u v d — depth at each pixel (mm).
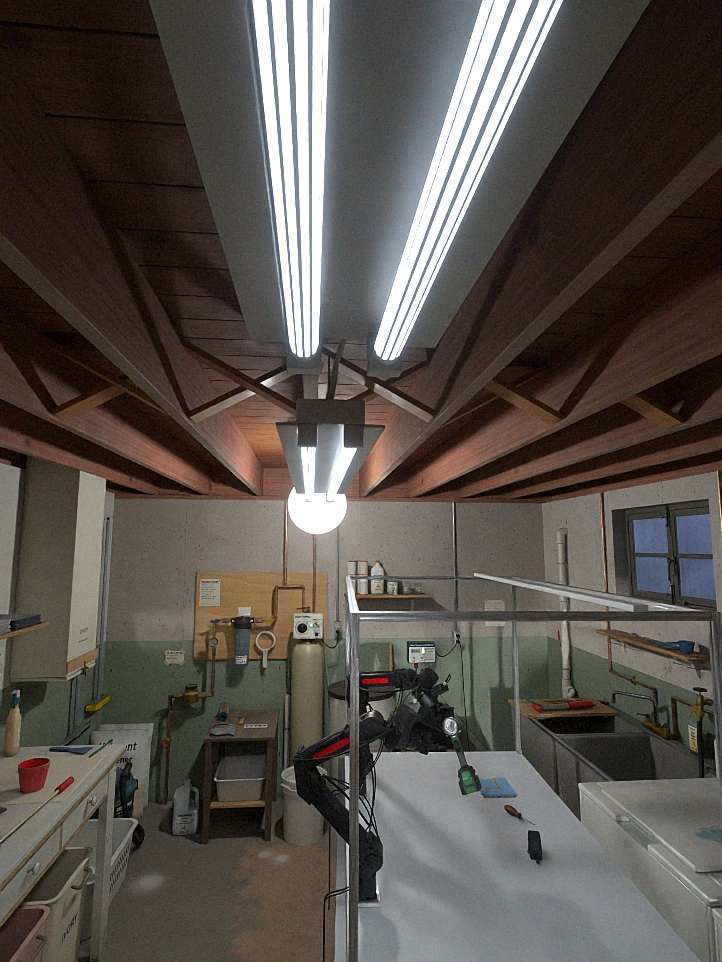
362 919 1411
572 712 3045
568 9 204
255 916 2627
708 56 519
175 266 1203
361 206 331
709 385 1607
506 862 1668
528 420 1948
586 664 3595
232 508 4097
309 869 3010
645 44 619
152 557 4001
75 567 2761
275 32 185
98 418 1990
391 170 299
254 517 4104
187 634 3957
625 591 3265
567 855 1707
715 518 2464
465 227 344
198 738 3877
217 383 2062
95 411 1962
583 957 1283
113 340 1050
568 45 219
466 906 1464
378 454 3084
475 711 4077
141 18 634
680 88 558
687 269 1126
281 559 4084
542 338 1604
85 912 2459
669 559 2863
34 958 1799
